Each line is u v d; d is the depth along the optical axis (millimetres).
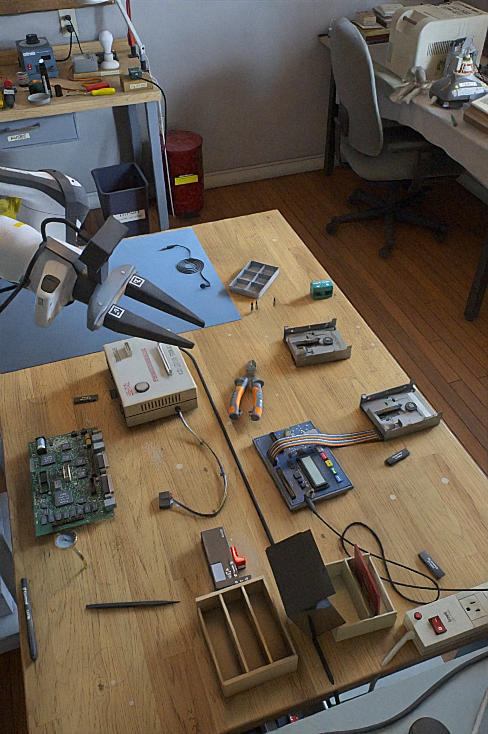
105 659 943
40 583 1034
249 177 3672
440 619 945
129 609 999
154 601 1003
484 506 1132
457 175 2897
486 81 2725
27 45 2674
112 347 1362
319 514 1124
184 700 900
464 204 3460
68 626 981
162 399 1257
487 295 2853
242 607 993
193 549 1076
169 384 1276
